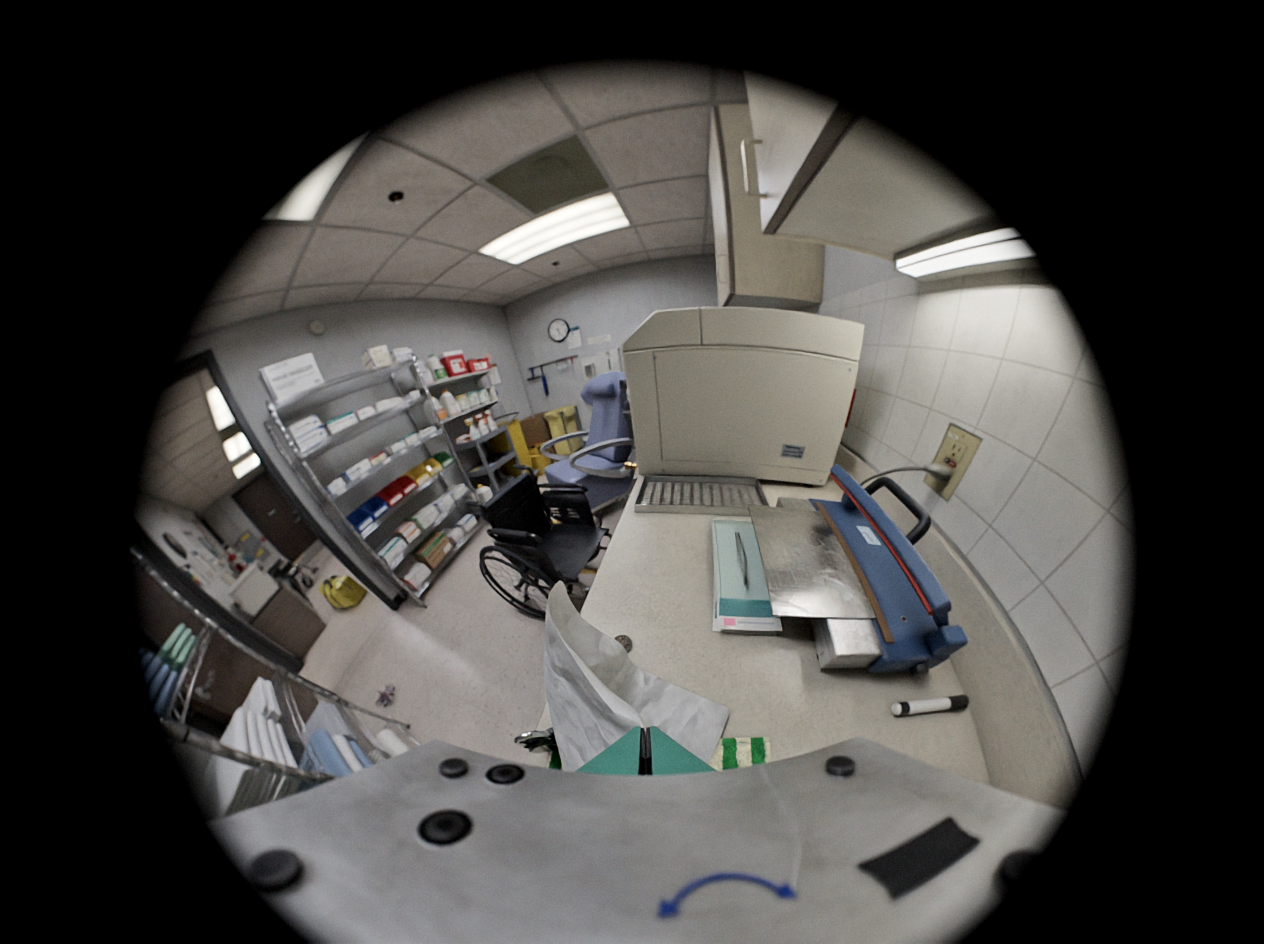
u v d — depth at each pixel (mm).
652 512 515
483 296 1615
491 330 2071
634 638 309
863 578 256
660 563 403
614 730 122
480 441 1965
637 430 537
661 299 1911
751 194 114
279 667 350
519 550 1051
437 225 446
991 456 119
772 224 144
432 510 1650
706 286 1702
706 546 419
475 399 1989
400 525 1488
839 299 334
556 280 1772
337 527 1063
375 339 945
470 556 2026
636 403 489
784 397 398
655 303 1958
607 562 420
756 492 533
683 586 362
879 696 187
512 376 2678
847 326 250
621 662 253
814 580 271
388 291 773
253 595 768
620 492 2070
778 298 465
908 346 205
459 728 937
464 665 1219
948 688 153
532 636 1346
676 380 434
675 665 275
